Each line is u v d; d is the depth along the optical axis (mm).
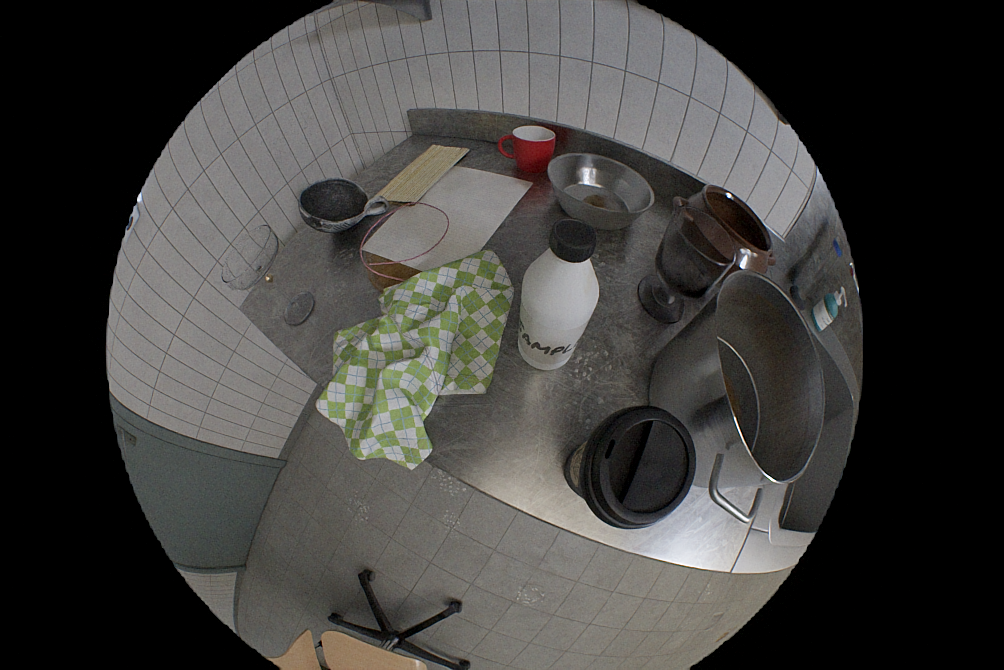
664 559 242
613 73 315
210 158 344
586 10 181
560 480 305
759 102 125
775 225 342
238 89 248
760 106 134
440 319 341
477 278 406
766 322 259
